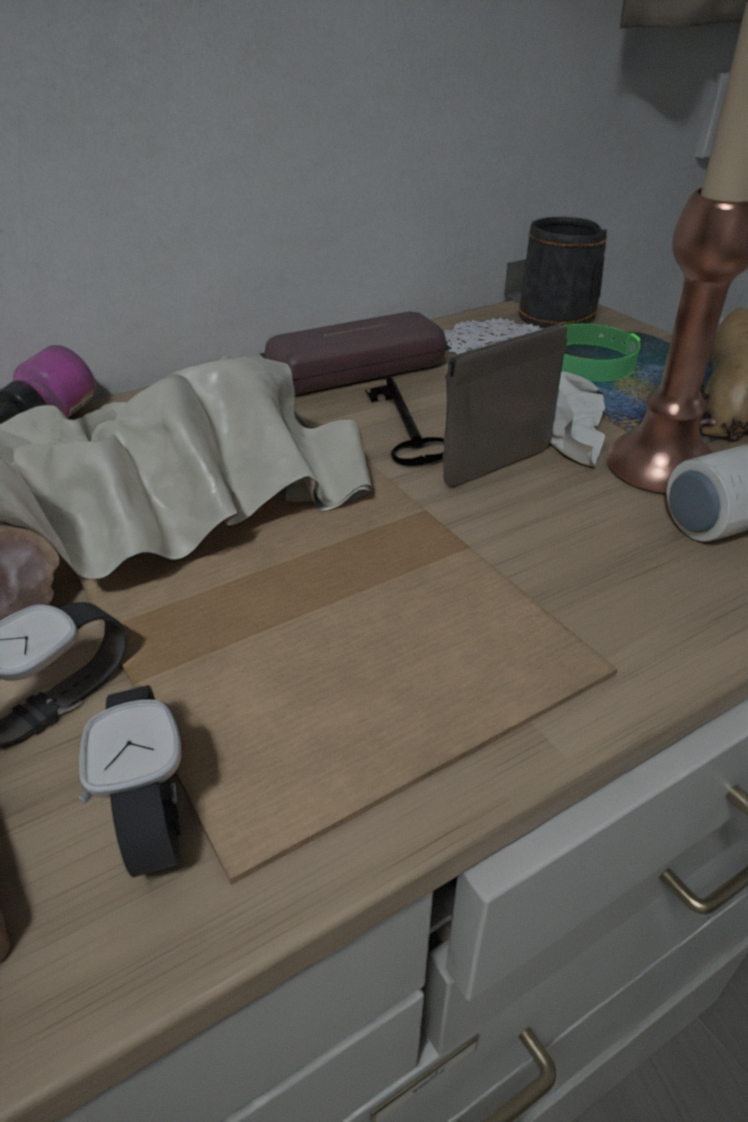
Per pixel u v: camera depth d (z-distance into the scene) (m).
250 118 0.590
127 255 0.596
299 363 0.606
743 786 0.430
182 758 0.337
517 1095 0.512
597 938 0.500
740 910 0.747
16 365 0.597
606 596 0.428
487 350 0.465
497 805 0.322
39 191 0.542
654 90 0.779
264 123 0.597
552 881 0.343
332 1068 0.375
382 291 0.737
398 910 0.306
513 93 0.697
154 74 0.541
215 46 0.551
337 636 0.397
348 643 0.393
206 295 0.647
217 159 0.593
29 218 0.548
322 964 0.304
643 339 0.715
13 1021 0.257
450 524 0.484
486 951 0.347
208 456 0.428
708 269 0.426
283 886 0.294
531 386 0.506
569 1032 0.629
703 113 0.830
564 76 0.715
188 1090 0.302
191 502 0.432
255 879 0.296
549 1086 0.516
